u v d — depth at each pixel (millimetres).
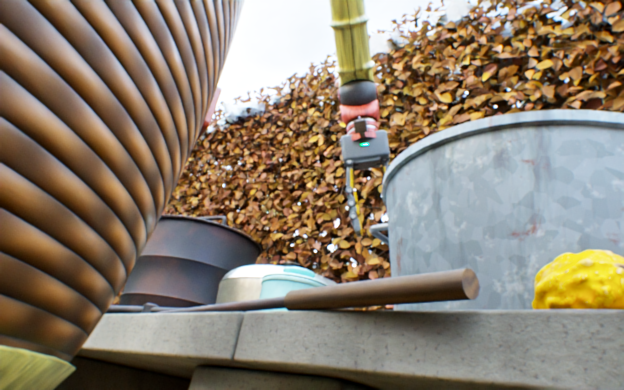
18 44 97
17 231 106
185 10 150
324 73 1833
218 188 2064
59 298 128
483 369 305
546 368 282
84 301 143
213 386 508
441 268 479
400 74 1601
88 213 126
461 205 480
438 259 485
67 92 110
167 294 939
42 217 111
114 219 140
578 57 1194
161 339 549
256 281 782
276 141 1870
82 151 118
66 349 154
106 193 131
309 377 434
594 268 335
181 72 156
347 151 912
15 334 118
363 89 940
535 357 289
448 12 1510
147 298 942
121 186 138
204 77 180
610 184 433
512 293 426
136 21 127
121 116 129
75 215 121
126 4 123
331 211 1486
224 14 186
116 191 136
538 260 425
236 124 2208
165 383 940
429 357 331
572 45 1204
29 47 99
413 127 1386
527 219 440
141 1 128
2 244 103
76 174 118
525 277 425
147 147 146
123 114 129
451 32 1469
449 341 327
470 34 1422
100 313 167
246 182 1893
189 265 968
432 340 335
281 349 423
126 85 128
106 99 122
